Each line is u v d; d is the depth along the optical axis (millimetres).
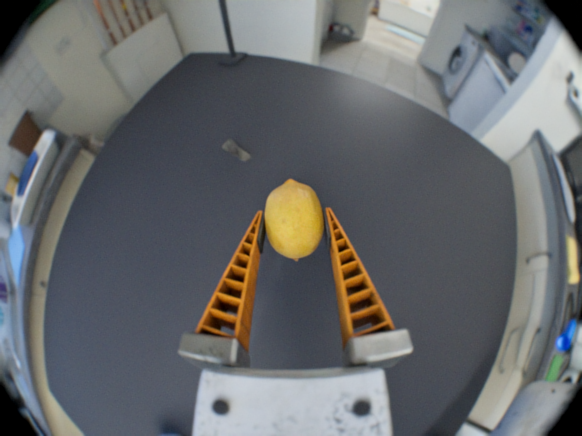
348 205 324
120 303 268
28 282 206
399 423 204
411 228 313
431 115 400
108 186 339
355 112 388
